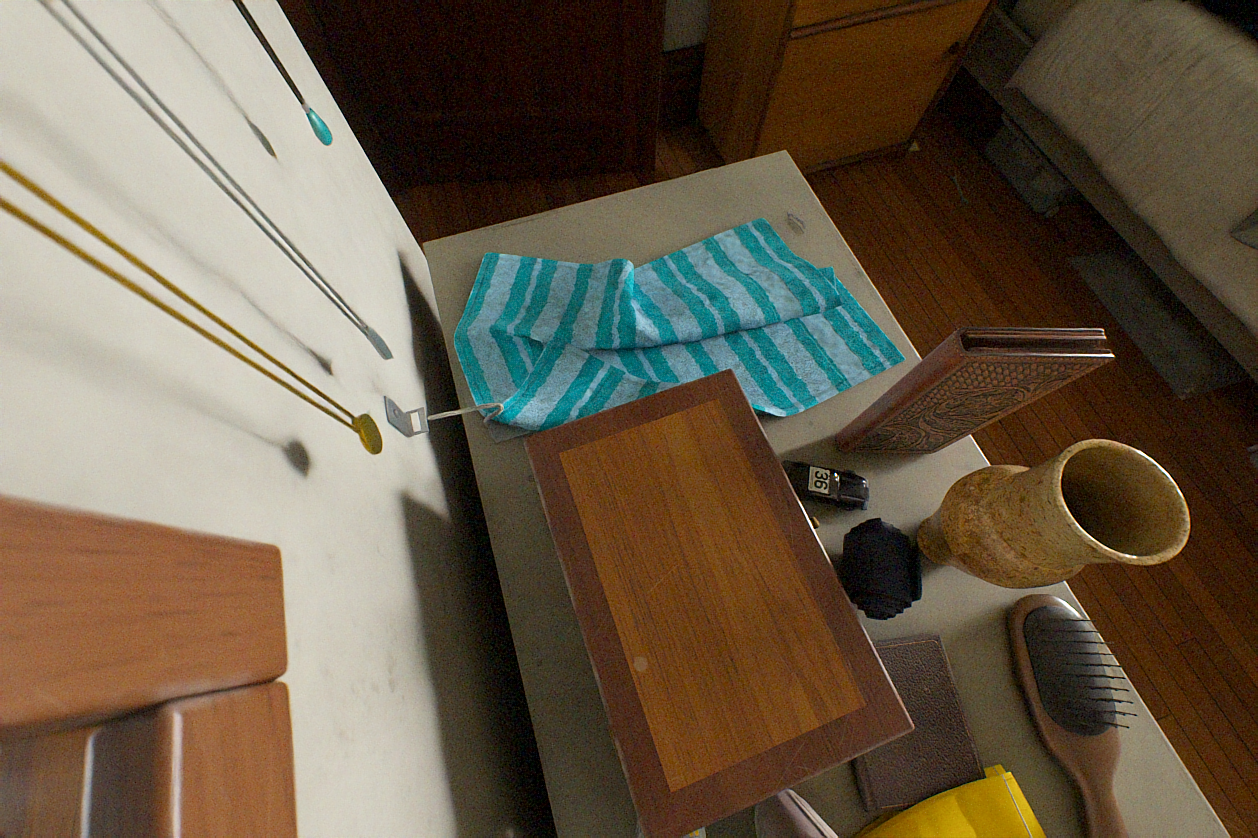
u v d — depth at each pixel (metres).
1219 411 1.408
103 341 0.153
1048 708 0.369
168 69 0.233
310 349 0.285
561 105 1.523
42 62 0.163
